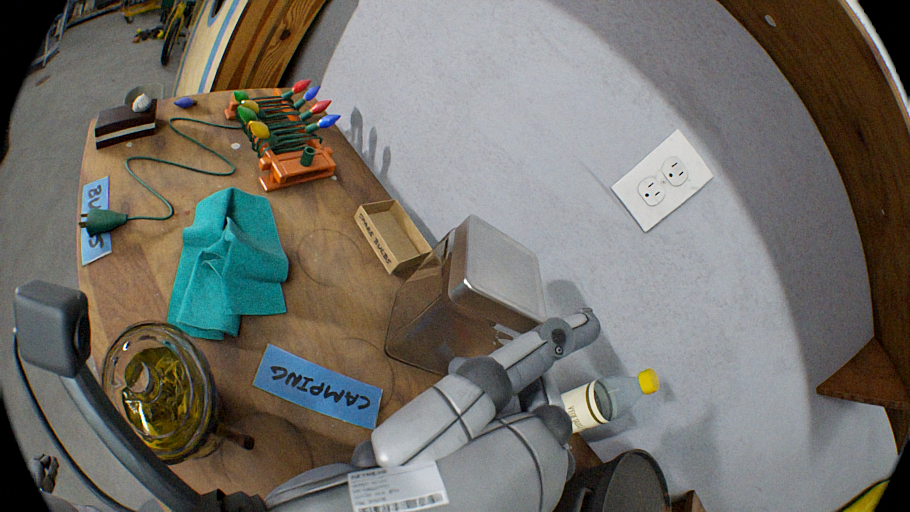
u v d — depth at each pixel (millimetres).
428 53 389
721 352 298
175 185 266
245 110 303
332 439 256
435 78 400
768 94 169
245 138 382
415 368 367
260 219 334
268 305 288
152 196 235
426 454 72
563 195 366
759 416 268
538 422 85
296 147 445
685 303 316
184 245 246
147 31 954
